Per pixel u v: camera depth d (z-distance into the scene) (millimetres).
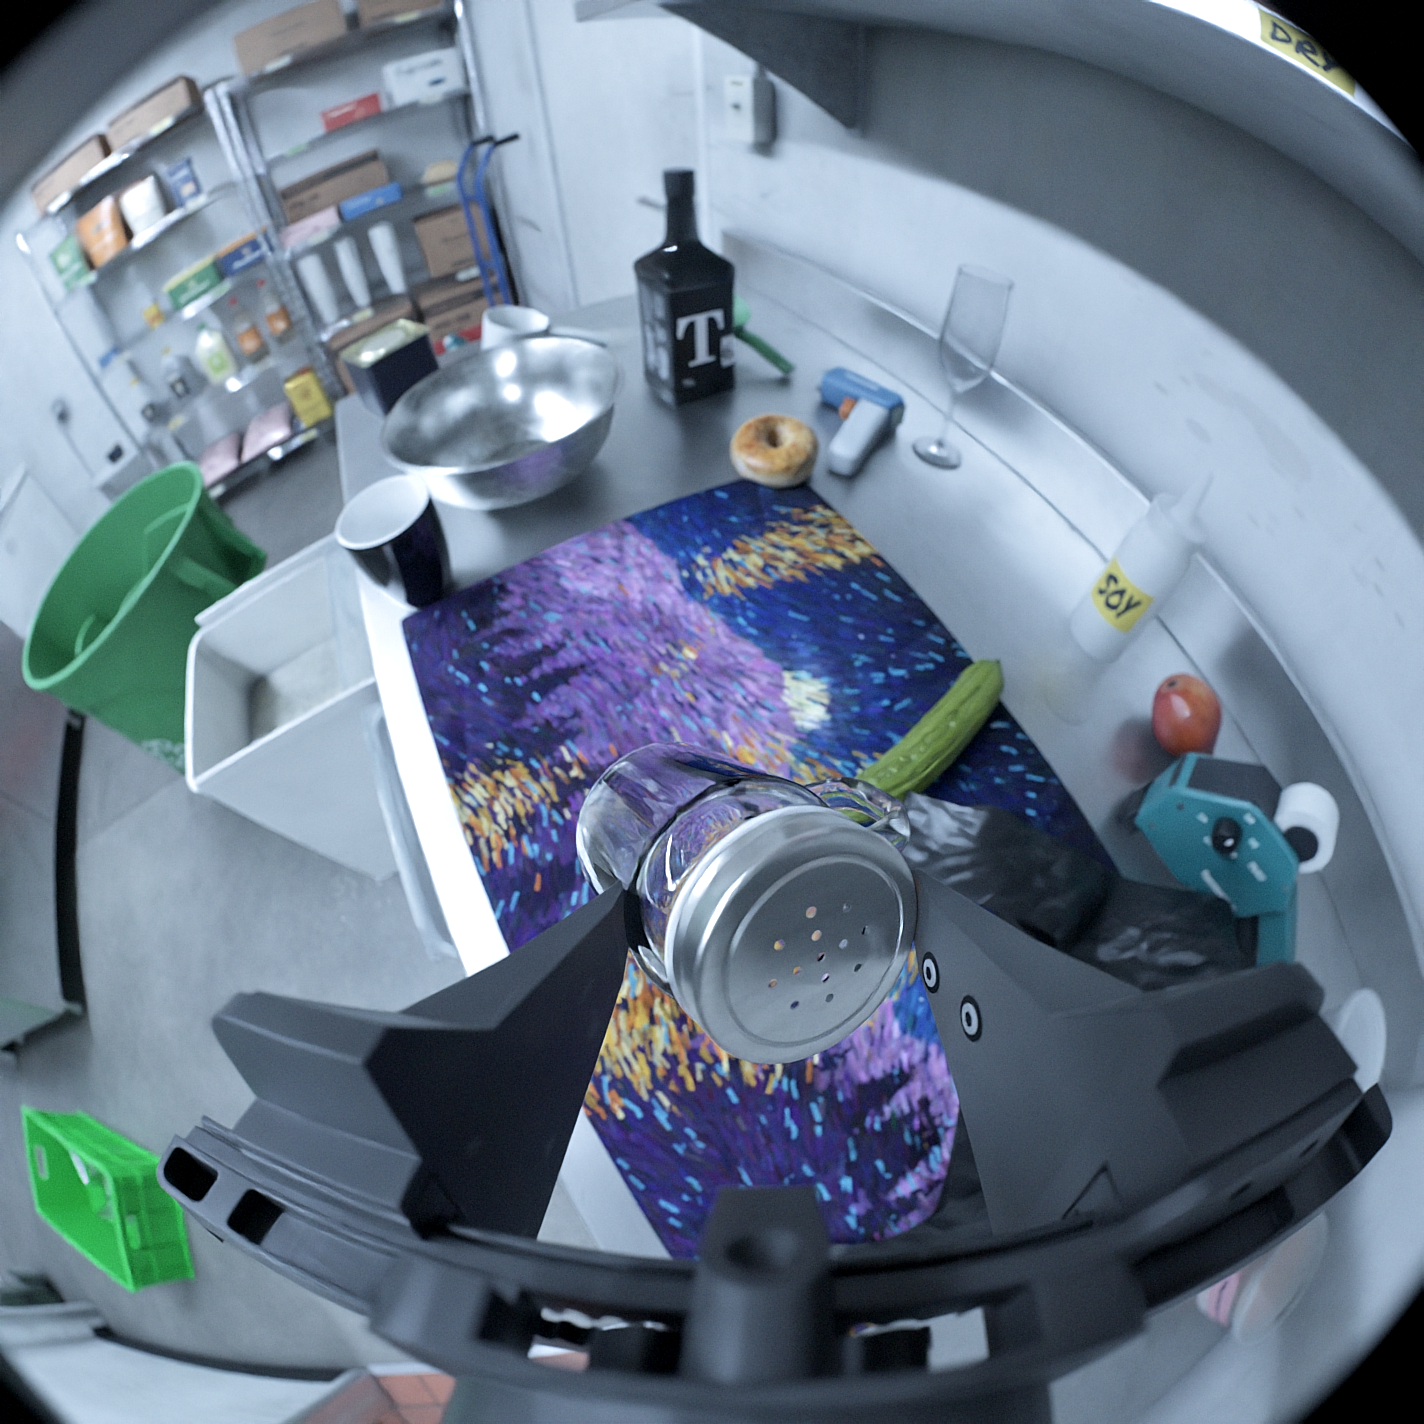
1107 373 381
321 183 1284
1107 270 310
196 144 884
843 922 100
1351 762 259
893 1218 252
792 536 495
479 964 346
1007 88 240
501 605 478
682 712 420
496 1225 62
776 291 727
